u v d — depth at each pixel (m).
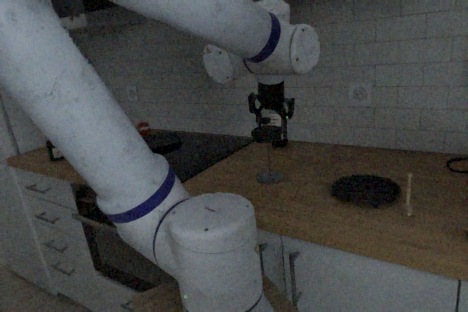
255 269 0.621
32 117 0.549
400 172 1.081
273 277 0.991
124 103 2.037
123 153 0.609
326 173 1.134
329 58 1.296
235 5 0.569
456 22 1.053
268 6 0.850
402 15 1.124
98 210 1.418
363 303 0.851
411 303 0.780
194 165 1.323
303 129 1.450
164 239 0.639
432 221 0.813
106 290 1.618
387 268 0.784
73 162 0.599
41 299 2.076
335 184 1.011
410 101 1.192
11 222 2.018
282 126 1.061
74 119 0.549
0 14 0.460
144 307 0.813
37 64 0.499
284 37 0.664
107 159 0.596
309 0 1.268
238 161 1.327
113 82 2.031
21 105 0.537
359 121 1.311
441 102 1.143
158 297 0.839
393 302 0.804
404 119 1.222
